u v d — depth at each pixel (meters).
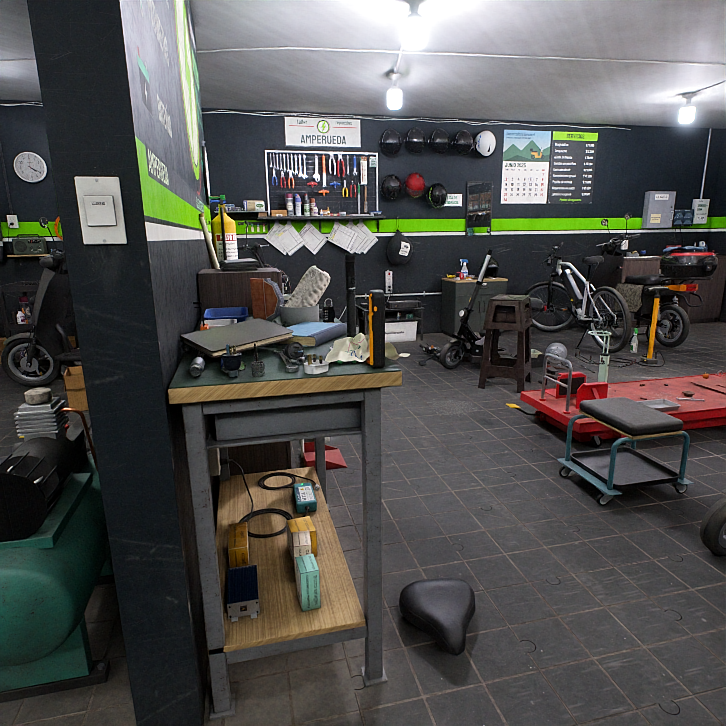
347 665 1.421
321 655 1.455
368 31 3.237
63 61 0.858
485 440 2.956
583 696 1.315
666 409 2.886
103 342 0.975
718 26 3.235
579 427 2.724
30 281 4.595
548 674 1.382
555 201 6.181
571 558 1.873
